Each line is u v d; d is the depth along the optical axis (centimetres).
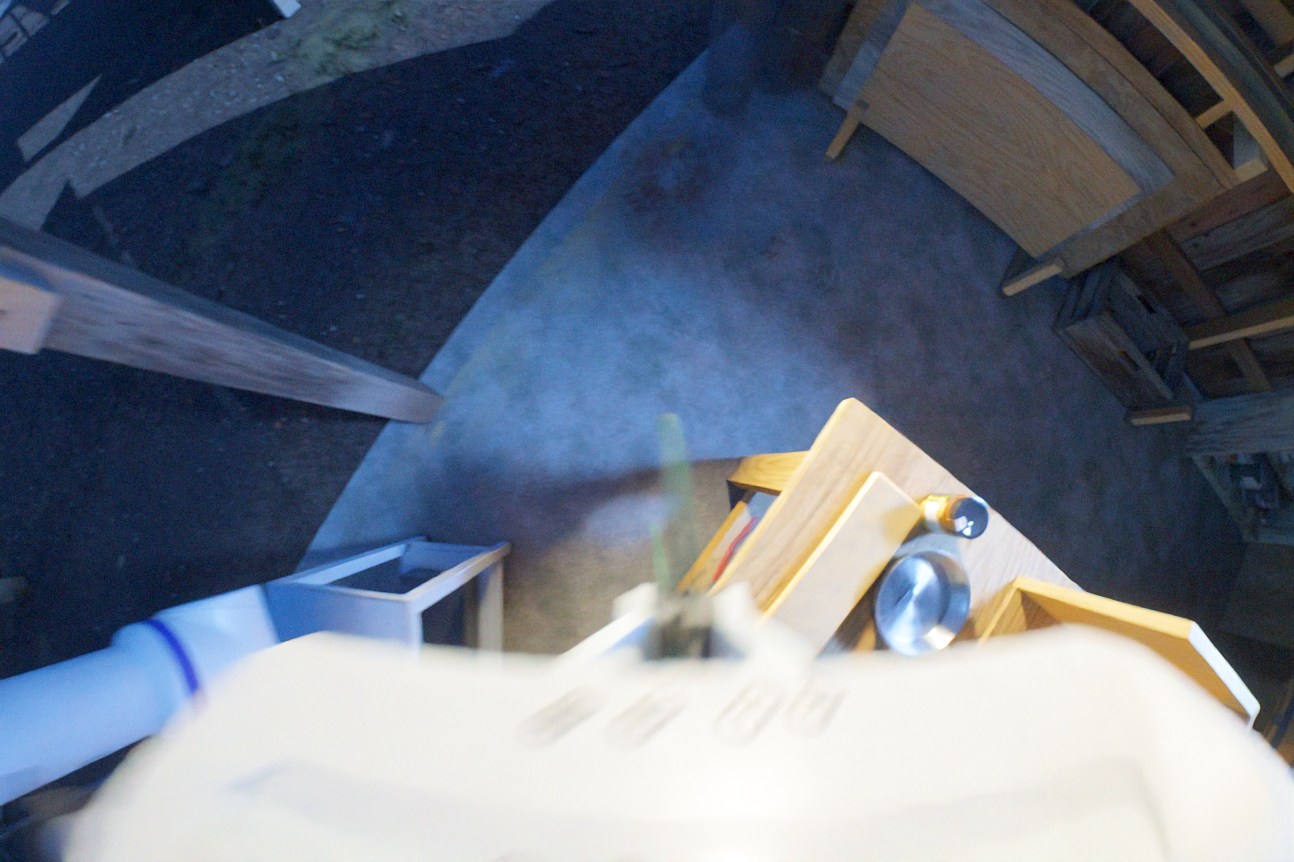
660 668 12.3
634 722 7.3
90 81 156.9
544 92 152.1
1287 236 72.4
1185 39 46.2
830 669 8.4
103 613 133.8
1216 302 109.1
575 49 153.9
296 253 146.4
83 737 25.4
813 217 148.1
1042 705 6.3
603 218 147.2
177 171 150.3
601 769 6.4
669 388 143.1
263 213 148.2
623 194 148.0
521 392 142.6
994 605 60.5
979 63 102.6
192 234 147.2
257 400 142.3
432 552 123.8
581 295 145.1
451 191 148.4
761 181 148.9
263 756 5.8
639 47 153.8
